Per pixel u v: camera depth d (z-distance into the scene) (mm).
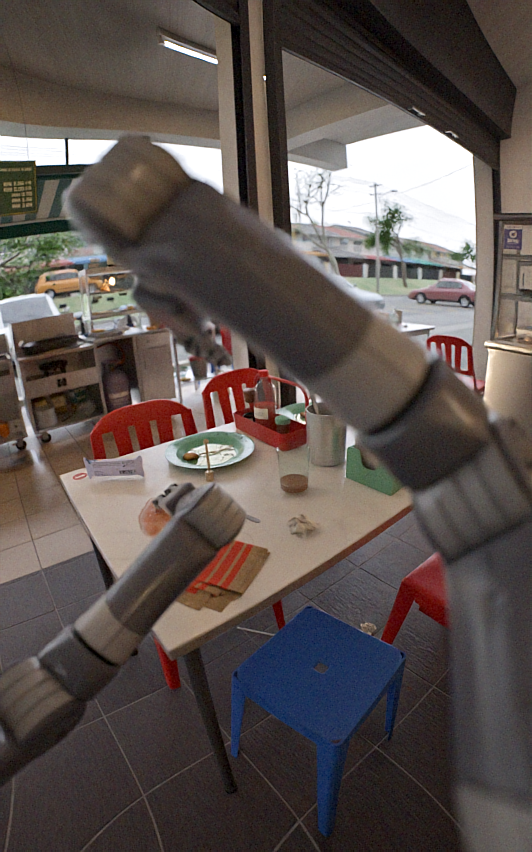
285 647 811
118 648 366
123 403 3644
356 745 907
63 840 709
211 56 2474
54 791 784
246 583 608
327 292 205
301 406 1402
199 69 2703
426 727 926
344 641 814
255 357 2096
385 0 1700
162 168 186
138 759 876
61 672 332
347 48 1776
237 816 740
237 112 1591
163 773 841
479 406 217
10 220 3671
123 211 187
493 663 141
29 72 2487
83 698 330
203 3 1258
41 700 299
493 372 2265
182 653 501
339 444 971
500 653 141
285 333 208
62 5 2021
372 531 728
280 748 920
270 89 1614
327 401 233
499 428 218
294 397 2245
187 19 2130
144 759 877
